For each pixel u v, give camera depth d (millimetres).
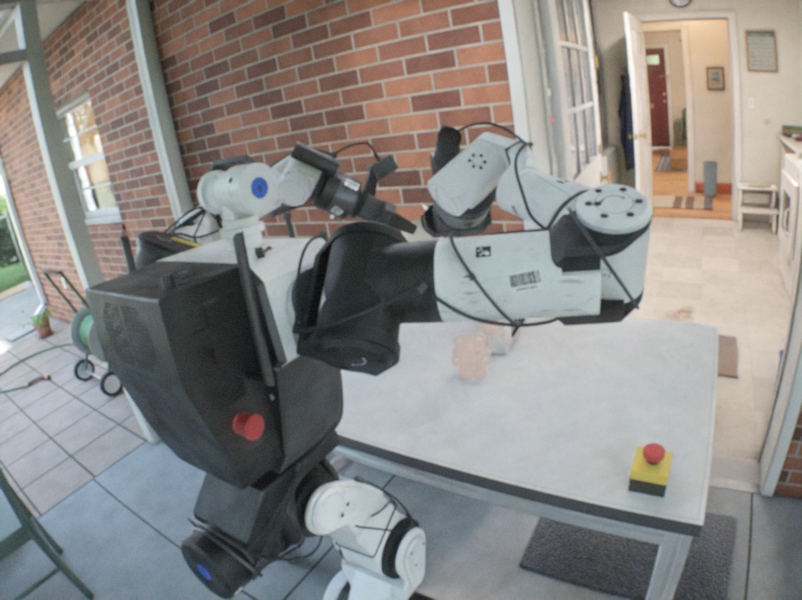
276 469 668
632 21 3661
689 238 4150
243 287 528
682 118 8580
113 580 1640
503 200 622
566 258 454
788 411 1370
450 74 1577
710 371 1073
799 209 2491
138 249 757
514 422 1057
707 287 3194
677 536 755
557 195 553
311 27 1770
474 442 1020
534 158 634
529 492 874
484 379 1236
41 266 4655
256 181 624
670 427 933
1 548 1281
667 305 3064
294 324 573
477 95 1561
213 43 2066
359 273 523
